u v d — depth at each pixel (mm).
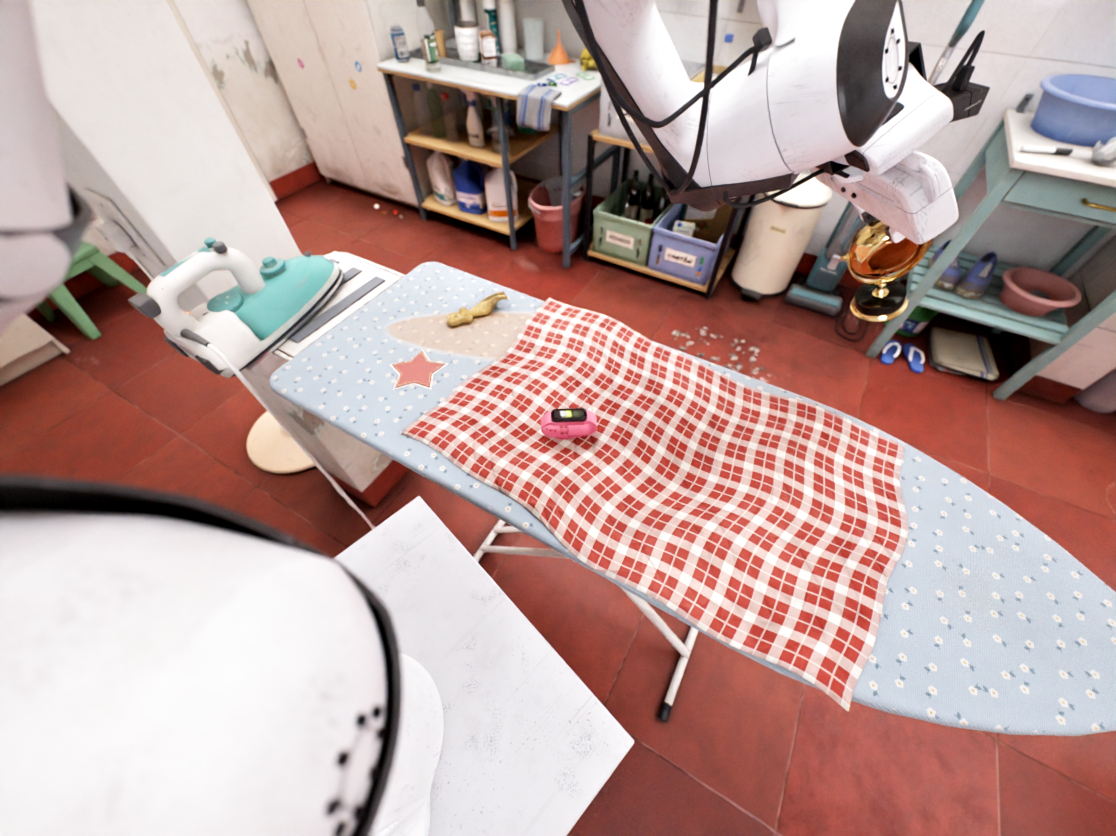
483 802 349
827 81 297
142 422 1661
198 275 590
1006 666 418
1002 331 1987
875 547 486
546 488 529
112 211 675
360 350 676
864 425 594
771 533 496
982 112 1577
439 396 620
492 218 2376
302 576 105
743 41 1764
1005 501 1484
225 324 624
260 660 85
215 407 1708
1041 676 413
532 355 670
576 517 507
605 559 477
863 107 303
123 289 2162
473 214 2440
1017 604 452
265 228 808
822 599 453
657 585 460
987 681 410
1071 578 469
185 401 1726
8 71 92
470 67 1959
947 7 1452
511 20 1993
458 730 377
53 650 73
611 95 303
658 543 488
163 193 662
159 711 71
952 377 1838
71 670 71
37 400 1723
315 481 1511
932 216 407
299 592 101
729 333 1997
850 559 478
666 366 658
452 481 536
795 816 992
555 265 2317
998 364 1888
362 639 112
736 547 485
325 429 1129
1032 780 1034
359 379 639
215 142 692
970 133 1629
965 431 1665
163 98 621
